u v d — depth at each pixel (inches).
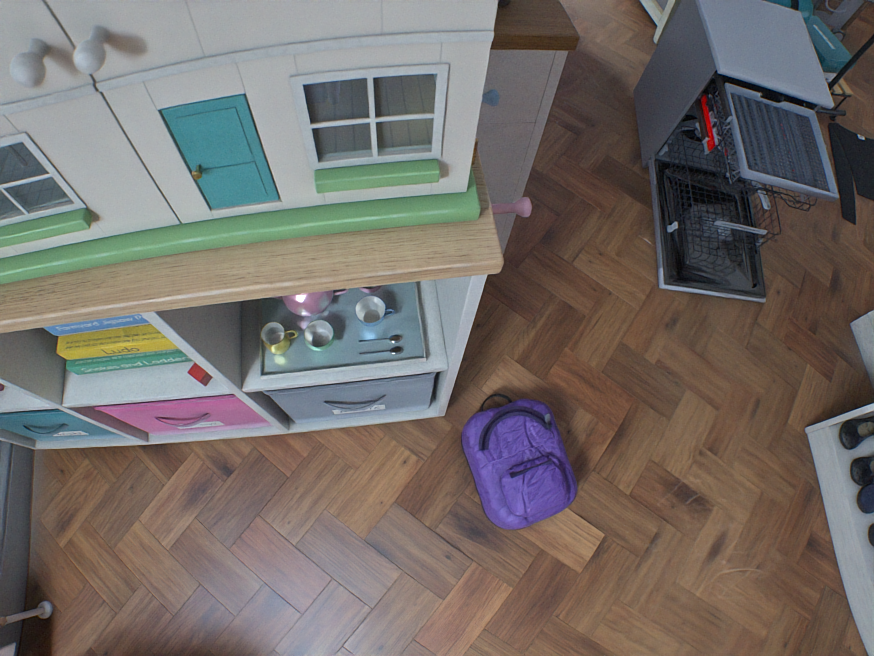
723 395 49.60
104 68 10.54
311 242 18.56
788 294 55.30
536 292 53.00
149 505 41.92
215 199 16.72
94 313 17.25
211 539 41.32
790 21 44.02
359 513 43.36
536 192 58.23
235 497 43.05
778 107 42.83
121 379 30.06
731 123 41.43
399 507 43.79
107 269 17.66
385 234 18.86
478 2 11.12
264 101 13.09
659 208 55.73
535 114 33.60
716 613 40.57
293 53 11.64
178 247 17.65
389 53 12.32
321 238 18.65
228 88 12.36
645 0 72.69
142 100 11.91
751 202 55.31
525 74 30.01
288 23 10.86
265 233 17.91
